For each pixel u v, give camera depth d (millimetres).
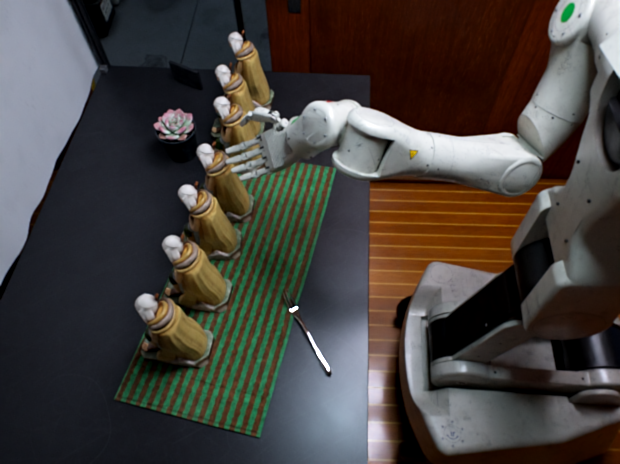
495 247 1944
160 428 923
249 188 1220
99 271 1103
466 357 1210
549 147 843
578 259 772
